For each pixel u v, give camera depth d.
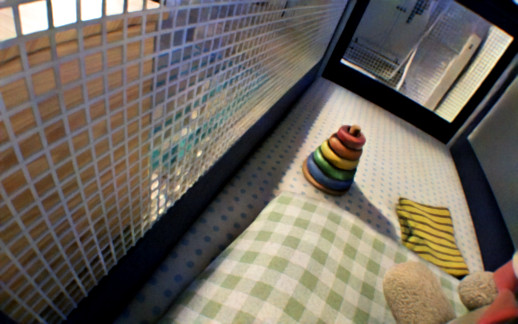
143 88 0.380
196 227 0.387
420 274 0.227
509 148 0.662
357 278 0.305
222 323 0.238
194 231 0.381
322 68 1.003
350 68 0.972
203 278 0.296
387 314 0.280
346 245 0.333
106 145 0.366
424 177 0.705
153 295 0.301
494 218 0.563
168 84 0.177
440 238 0.516
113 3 0.286
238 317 0.241
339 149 0.481
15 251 0.281
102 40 0.110
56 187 0.126
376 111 0.939
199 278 0.308
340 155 0.487
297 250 0.307
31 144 0.246
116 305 0.277
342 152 0.480
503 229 0.517
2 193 0.095
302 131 0.669
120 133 0.383
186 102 0.216
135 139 0.427
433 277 0.227
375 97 0.993
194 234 0.377
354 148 0.476
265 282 0.271
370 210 0.531
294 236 0.325
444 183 0.721
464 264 0.456
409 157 0.761
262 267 0.290
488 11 0.668
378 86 0.965
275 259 0.296
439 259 0.470
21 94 0.210
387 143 0.777
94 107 0.309
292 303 0.256
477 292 0.186
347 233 0.347
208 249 0.367
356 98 0.966
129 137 0.169
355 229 0.355
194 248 0.362
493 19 0.673
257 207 0.448
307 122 0.711
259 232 0.345
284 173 0.532
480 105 0.823
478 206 0.645
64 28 0.088
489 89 0.791
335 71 1.002
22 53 0.078
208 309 0.257
